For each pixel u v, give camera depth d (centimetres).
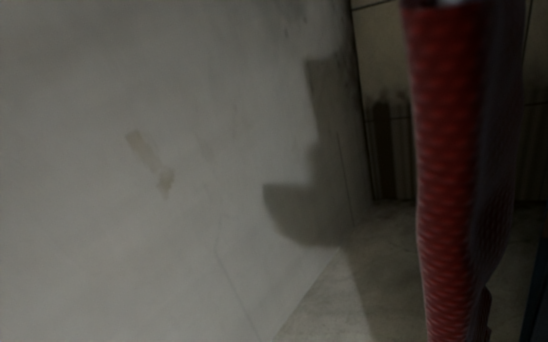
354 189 88.8
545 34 63.4
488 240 20.6
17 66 30.7
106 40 36.0
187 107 44.9
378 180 96.3
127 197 40.5
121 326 42.8
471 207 15.8
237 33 49.5
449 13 11.4
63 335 37.5
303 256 74.6
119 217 40.2
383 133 86.9
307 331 69.8
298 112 64.1
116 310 41.9
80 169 36.0
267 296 66.5
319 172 73.7
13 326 33.7
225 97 49.7
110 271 40.4
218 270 54.7
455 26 11.5
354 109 81.3
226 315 58.1
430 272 19.1
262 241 62.3
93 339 40.2
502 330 59.5
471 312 20.2
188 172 46.8
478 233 19.6
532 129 73.6
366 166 92.2
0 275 32.2
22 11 30.3
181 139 45.0
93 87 35.7
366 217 94.8
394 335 64.1
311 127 68.4
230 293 57.9
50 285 35.6
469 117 13.1
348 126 80.4
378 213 94.8
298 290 75.4
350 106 79.5
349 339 65.9
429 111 13.6
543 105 70.2
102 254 39.3
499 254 22.1
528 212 80.4
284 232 67.3
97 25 35.1
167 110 42.7
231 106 50.9
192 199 48.1
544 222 65.4
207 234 51.5
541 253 63.4
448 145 14.0
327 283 78.9
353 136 83.3
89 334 39.7
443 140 14.0
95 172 37.2
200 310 53.1
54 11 32.1
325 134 73.0
